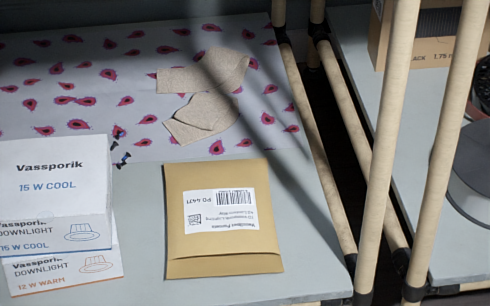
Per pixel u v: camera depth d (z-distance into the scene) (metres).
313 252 1.313
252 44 1.697
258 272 1.269
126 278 1.274
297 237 1.334
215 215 1.326
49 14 1.756
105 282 1.268
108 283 1.267
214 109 1.538
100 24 1.790
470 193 1.341
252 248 1.287
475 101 1.534
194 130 1.507
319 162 1.488
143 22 1.750
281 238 1.333
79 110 1.548
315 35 1.762
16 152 1.249
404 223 1.574
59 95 1.577
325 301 1.277
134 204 1.383
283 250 1.315
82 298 1.247
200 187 1.371
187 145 1.483
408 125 1.526
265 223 1.323
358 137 1.535
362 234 1.204
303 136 1.503
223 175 1.395
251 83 1.607
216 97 1.556
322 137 1.742
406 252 1.338
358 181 1.652
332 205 1.415
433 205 1.172
